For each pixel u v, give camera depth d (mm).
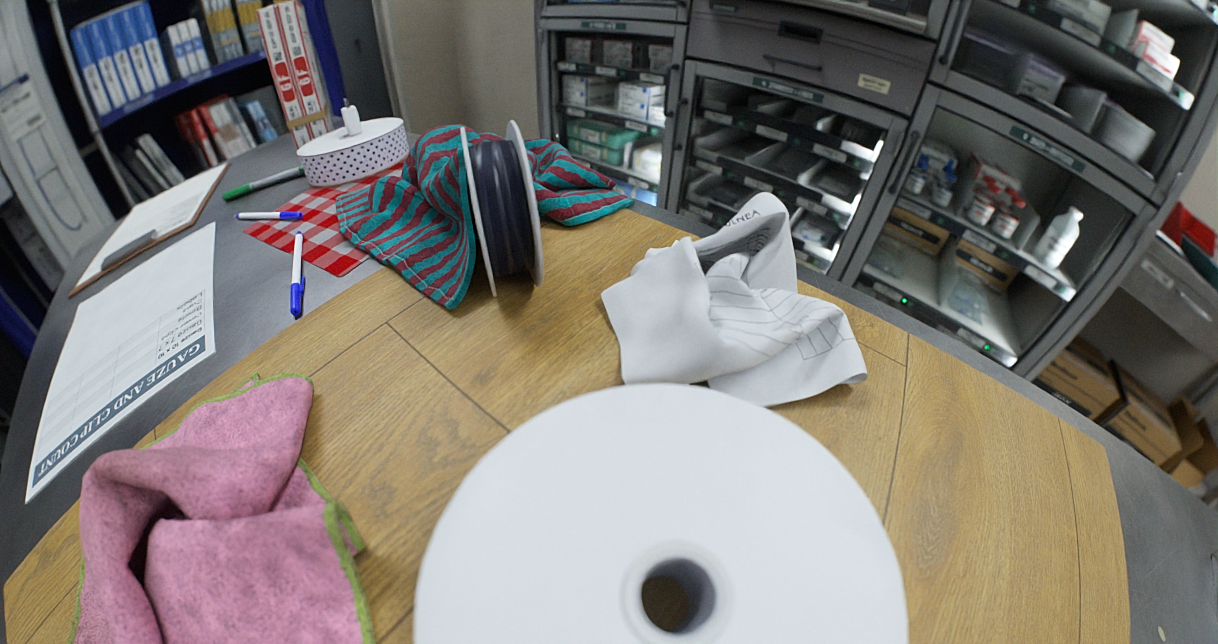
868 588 84
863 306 243
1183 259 411
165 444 120
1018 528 123
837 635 76
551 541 95
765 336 165
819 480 110
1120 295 821
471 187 155
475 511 99
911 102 661
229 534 78
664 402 130
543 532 96
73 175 449
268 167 426
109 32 370
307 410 148
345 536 104
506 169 170
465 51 2469
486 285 233
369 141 346
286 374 151
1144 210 380
